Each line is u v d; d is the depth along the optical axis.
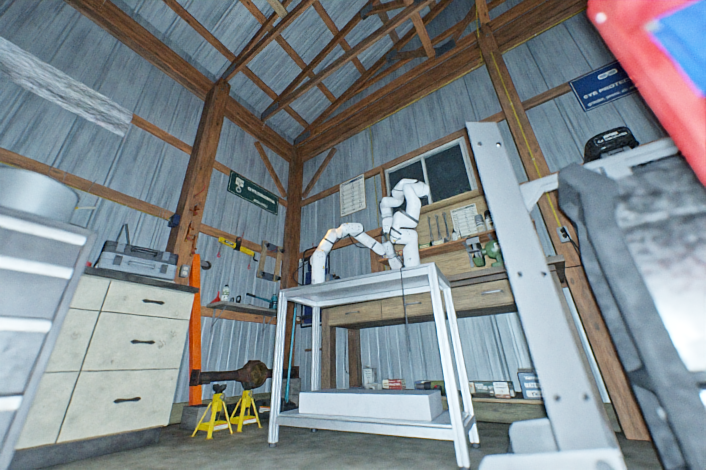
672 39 0.432
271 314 3.054
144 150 2.578
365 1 3.411
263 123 4.006
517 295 0.710
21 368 0.623
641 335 0.543
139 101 2.681
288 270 3.632
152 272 1.826
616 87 2.140
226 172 3.233
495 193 0.842
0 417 0.583
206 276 2.744
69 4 2.383
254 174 3.644
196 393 2.265
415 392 1.435
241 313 2.907
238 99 3.774
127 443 1.527
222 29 3.228
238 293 2.984
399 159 3.169
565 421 0.596
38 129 2.008
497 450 1.325
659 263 0.565
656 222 0.587
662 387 0.509
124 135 2.485
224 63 3.496
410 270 1.464
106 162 2.302
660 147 0.722
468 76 3.040
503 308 1.750
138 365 1.594
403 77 3.527
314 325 2.085
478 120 2.810
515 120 2.380
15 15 2.073
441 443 1.465
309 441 1.577
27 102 1.998
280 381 1.629
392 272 1.508
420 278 1.630
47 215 0.767
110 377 1.483
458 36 3.228
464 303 1.750
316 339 2.029
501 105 2.532
